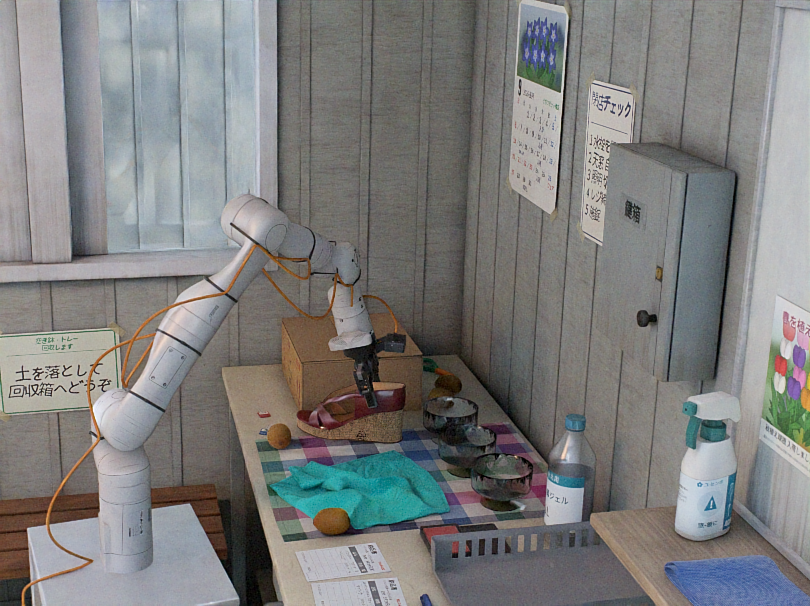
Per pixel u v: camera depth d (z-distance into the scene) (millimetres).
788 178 1590
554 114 2450
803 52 1543
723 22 1776
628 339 1928
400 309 3140
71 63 2814
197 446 3116
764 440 1674
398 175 3034
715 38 1801
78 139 2867
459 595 2009
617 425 2218
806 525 1583
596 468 2325
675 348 1807
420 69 2970
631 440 2160
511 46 2707
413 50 2952
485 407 2823
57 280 2907
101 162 2895
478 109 2969
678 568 1546
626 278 1925
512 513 2307
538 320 2610
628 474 2179
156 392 2113
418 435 2651
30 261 2884
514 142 2699
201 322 2125
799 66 1554
